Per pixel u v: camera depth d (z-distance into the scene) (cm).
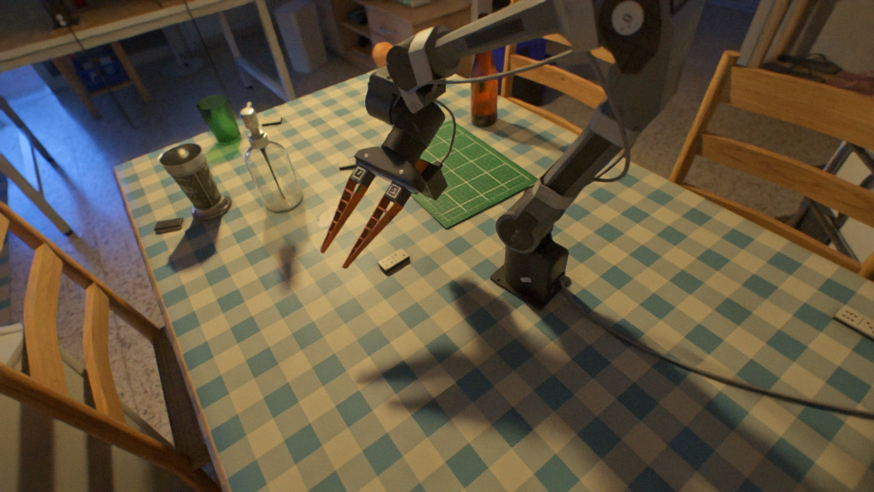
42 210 191.3
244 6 359.2
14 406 62.0
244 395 57.3
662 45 32.9
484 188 83.0
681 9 32.7
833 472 46.0
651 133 224.6
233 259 75.3
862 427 48.8
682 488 46.0
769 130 218.6
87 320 81.0
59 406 58.7
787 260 66.0
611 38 34.7
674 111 237.6
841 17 209.0
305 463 50.7
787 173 79.5
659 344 57.8
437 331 61.9
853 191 72.5
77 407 61.1
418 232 76.5
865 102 67.2
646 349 57.1
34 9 194.1
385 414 54.1
